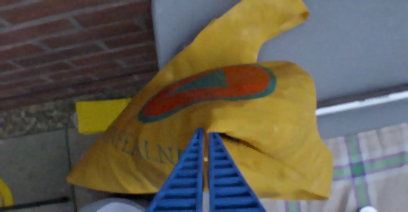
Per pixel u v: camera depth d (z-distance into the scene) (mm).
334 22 442
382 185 405
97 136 1196
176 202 160
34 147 1205
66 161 1190
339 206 405
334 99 427
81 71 953
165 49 451
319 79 432
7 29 630
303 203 409
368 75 428
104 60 902
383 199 403
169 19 457
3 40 669
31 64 828
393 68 428
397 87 423
